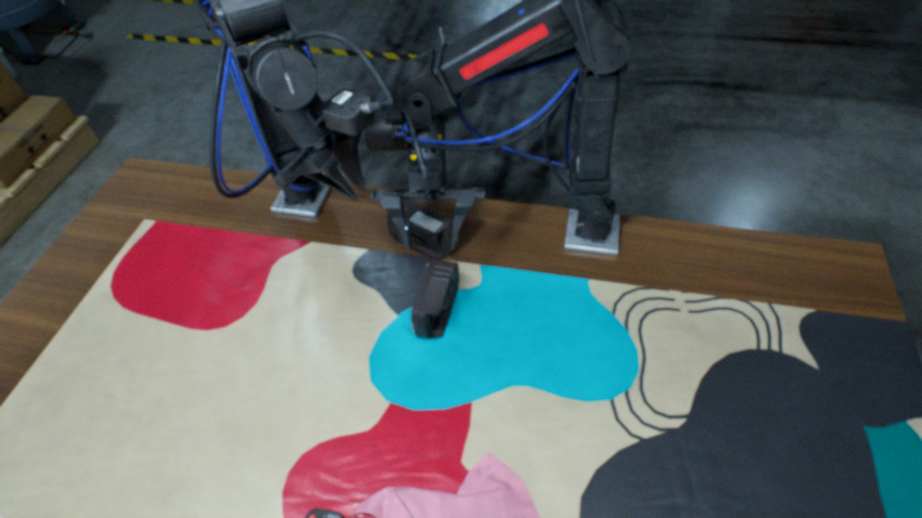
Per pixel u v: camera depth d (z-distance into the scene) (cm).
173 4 343.2
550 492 73.4
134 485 76.3
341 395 83.4
